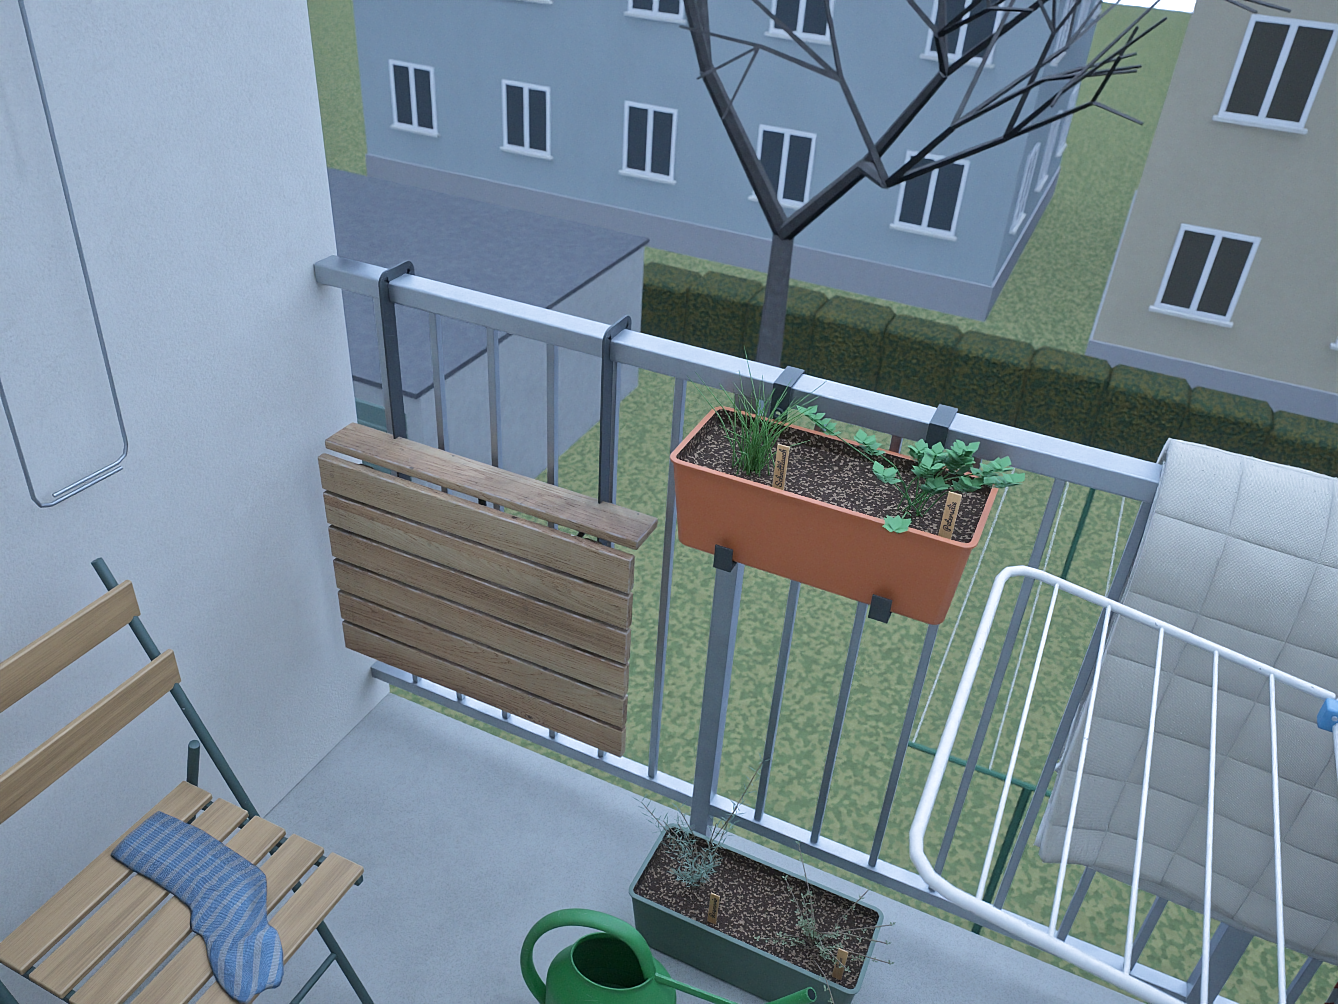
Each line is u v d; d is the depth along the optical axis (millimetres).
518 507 1678
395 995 1752
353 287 1711
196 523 1650
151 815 1478
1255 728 1322
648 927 1812
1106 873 1555
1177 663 1324
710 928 1729
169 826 1452
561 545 1647
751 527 1391
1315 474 1253
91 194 1325
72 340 1359
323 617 2027
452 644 1885
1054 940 835
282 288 1678
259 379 1688
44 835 1546
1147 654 1335
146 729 1676
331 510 1847
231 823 1474
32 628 1426
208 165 1478
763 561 1417
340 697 2158
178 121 1413
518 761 2190
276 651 1924
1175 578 1266
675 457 1387
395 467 1756
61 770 1326
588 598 1679
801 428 1469
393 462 1753
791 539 1373
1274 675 1161
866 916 1790
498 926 1870
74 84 1264
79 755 1346
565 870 1975
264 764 1986
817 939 1716
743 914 1786
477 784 2133
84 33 1257
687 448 1426
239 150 1521
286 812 2048
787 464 1441
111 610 1388
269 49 1519
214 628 1755
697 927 1741
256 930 1329
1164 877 1502
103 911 1350
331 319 1806
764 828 1941
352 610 1964
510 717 2129
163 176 1415
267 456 1756
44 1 1203
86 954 1300
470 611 1820
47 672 1321
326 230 1733
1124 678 1362
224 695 1826
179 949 1798
